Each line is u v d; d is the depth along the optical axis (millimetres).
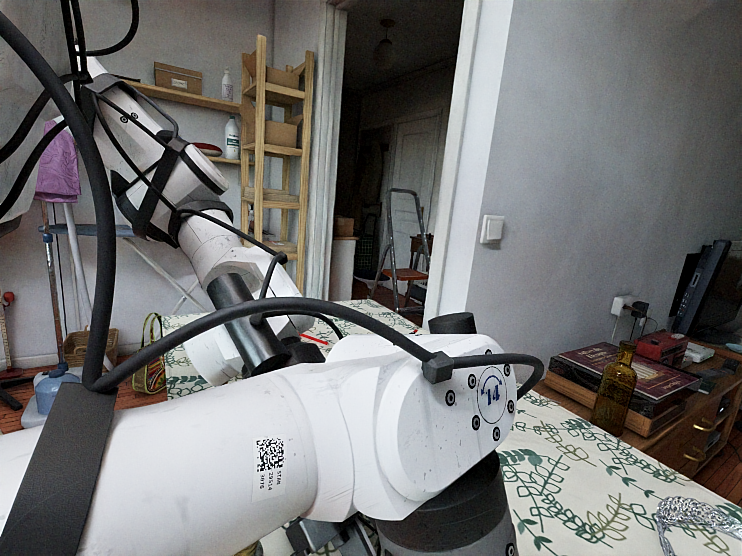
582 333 1522
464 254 1066
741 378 1568
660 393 1085
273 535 412
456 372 175
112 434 117
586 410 1195
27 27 229
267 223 2689
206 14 2185
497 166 1002
